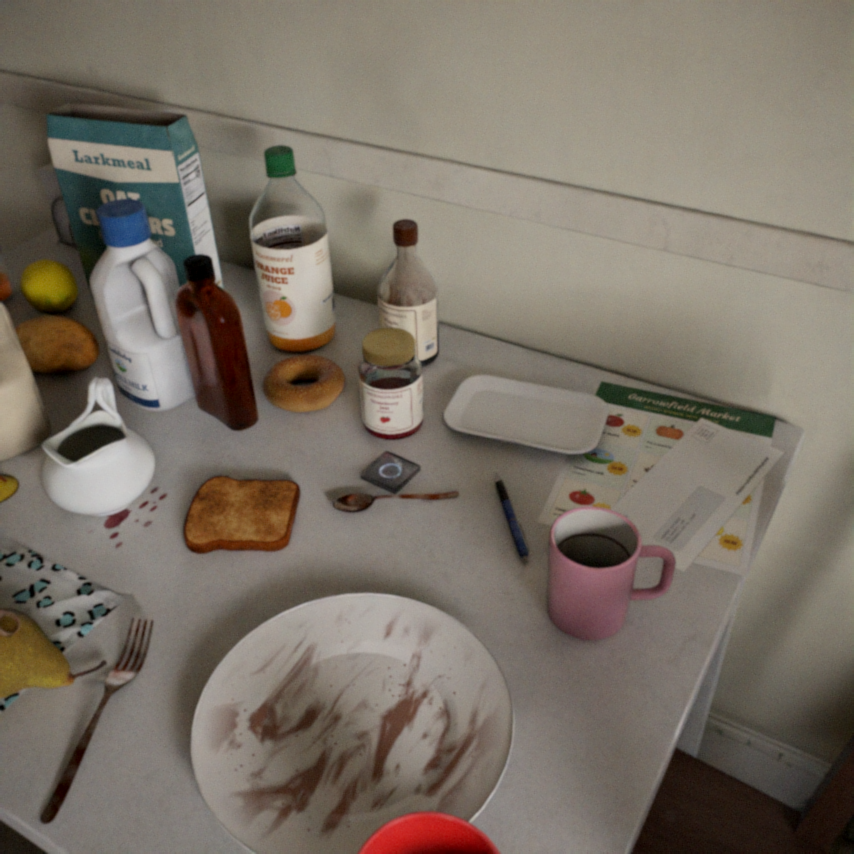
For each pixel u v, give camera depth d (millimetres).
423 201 1229
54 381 1213
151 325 1110
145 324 1109
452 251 1250
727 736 1486
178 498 1026
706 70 953
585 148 1069
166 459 1080
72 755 767
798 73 910
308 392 1123
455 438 1098
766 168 976
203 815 730
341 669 831
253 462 1072
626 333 1179
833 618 1262
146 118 1212
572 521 858
